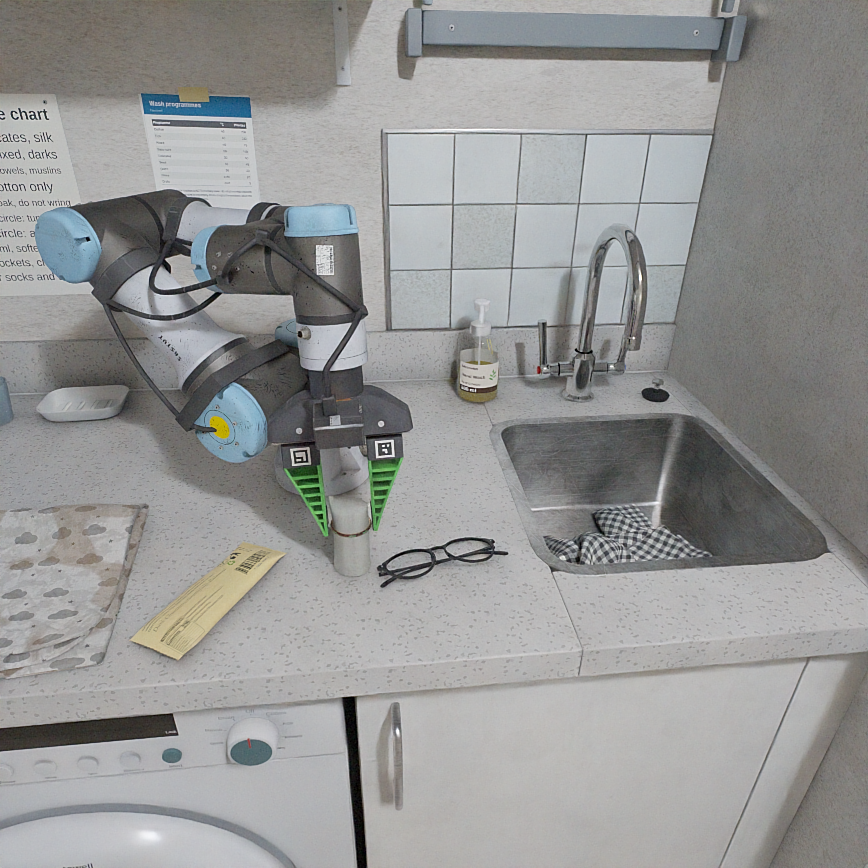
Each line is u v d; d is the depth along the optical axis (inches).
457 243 40.45
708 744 30.06
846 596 26.14
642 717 28.48
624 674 26.90
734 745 30.34
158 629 23.29
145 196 28.23
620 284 43.01
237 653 23.20
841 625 24.73
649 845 33.97
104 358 41.20
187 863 27.44
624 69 36.96
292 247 21.12
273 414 24.01
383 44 35.03
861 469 28.48
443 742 27.76
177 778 27.25
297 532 29.41
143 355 41.39
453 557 26.97
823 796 31.90
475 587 26.36
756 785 32.31
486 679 23.73
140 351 41.24
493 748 28.37
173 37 33.81
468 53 35.69
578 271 42.24
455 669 23.27
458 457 35.41
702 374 41.56
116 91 34.70
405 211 39.15
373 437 24.36
